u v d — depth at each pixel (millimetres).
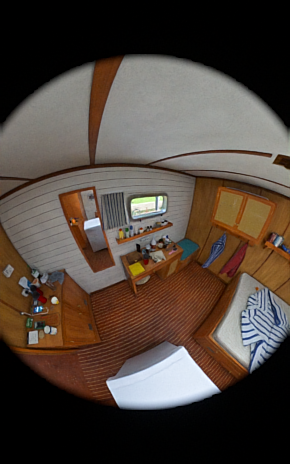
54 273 723
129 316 1069
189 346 563
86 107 71
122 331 846
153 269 1122
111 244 1140
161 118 154
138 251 1385
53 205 583
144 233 1216
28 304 310
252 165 236
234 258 1058
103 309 1132
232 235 1124
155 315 1079
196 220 1754
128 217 1041
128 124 187
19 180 227
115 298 1339
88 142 256
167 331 832
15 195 290
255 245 762
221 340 311
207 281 1491
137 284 1595
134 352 572
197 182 1441
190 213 1842
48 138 113
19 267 398
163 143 347
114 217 960
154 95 65
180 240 2127
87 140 237
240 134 95
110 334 781
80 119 106
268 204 424
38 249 608
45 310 375
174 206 1460
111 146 356
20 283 323
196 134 208
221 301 920
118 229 1099
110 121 155
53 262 768
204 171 884
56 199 582
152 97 72
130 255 1243
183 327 844
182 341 655
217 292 1220
